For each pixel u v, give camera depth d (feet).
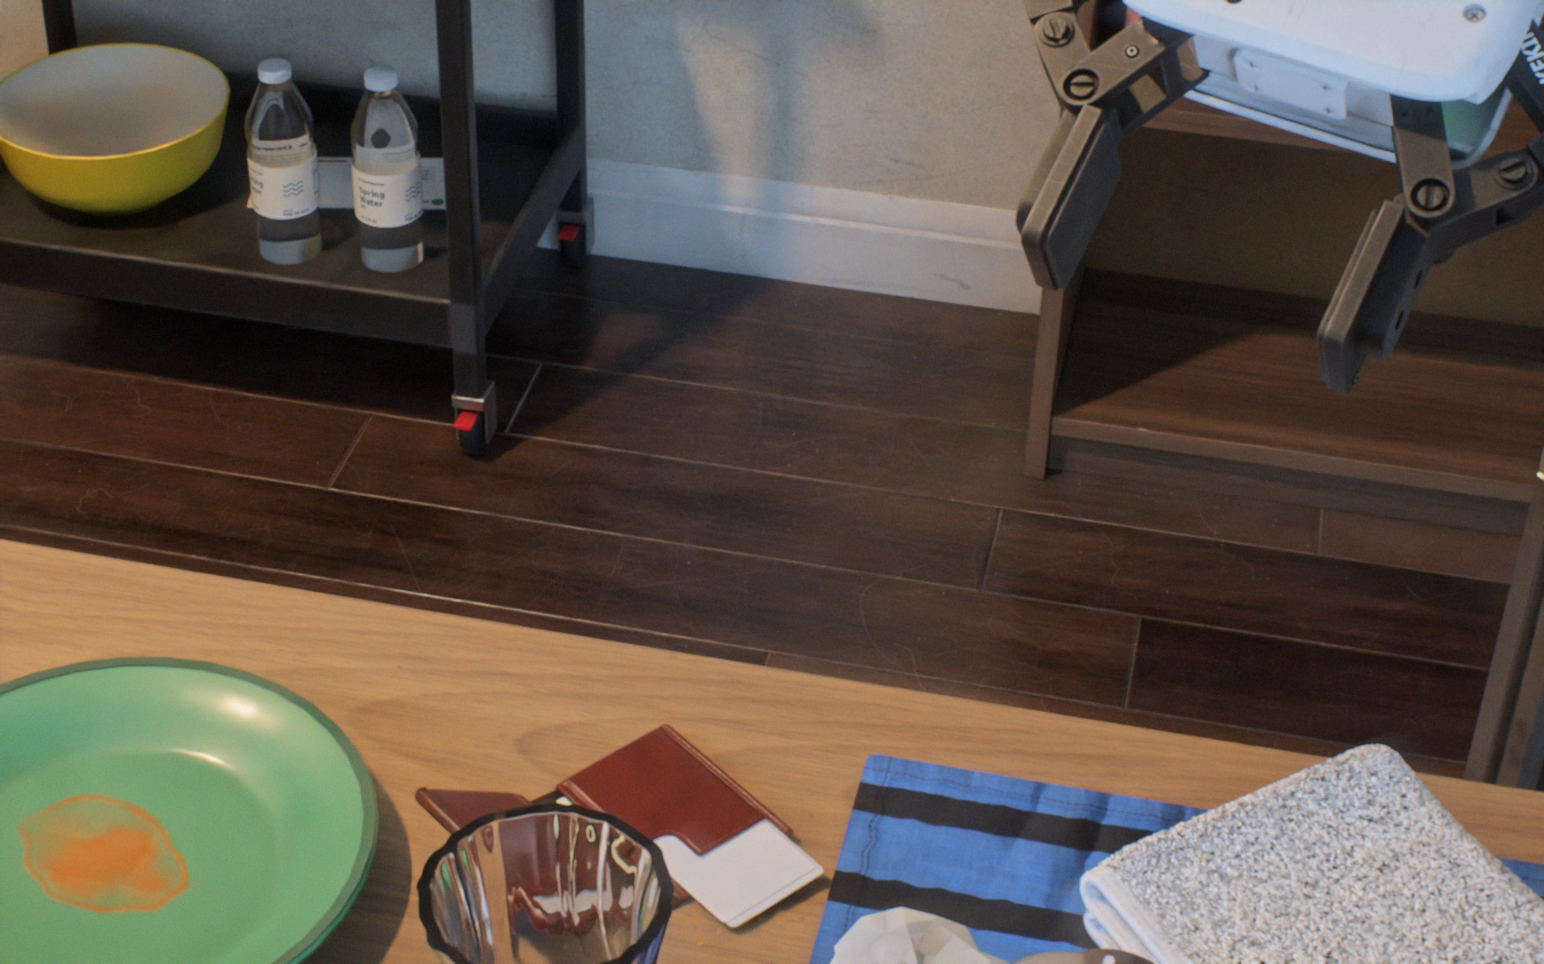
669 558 7.732
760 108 8.699
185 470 8.076
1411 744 7.079
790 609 7.541
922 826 3.251
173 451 8.157
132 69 8.729
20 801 3.256
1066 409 7.972
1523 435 7.873
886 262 8.863
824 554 7.752
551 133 8.771
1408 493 7.844
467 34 7.288
